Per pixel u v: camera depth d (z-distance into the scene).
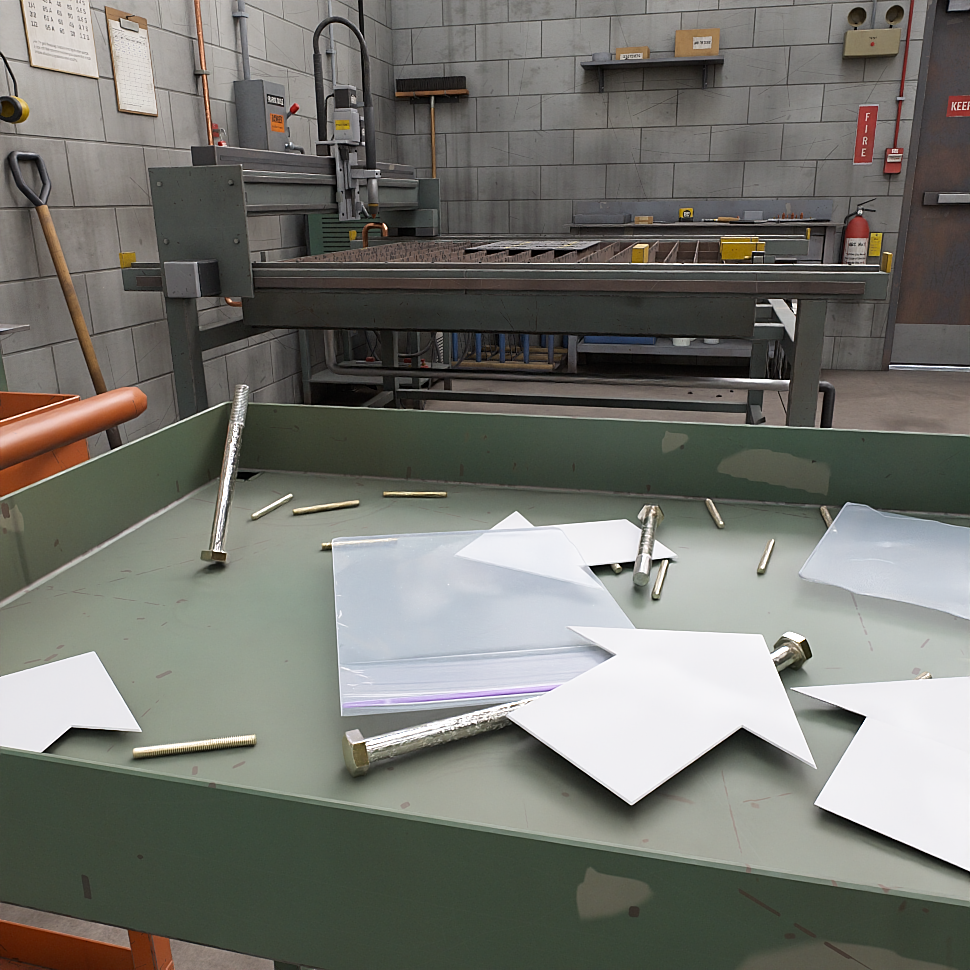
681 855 0.219
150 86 3.065
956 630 0.455
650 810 0.324
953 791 0.326
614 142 5.227
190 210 2.175
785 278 1.913
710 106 5.042
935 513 0.617
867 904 0.209
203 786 0.249
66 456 0.748
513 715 0.363
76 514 0.556
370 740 0.347
